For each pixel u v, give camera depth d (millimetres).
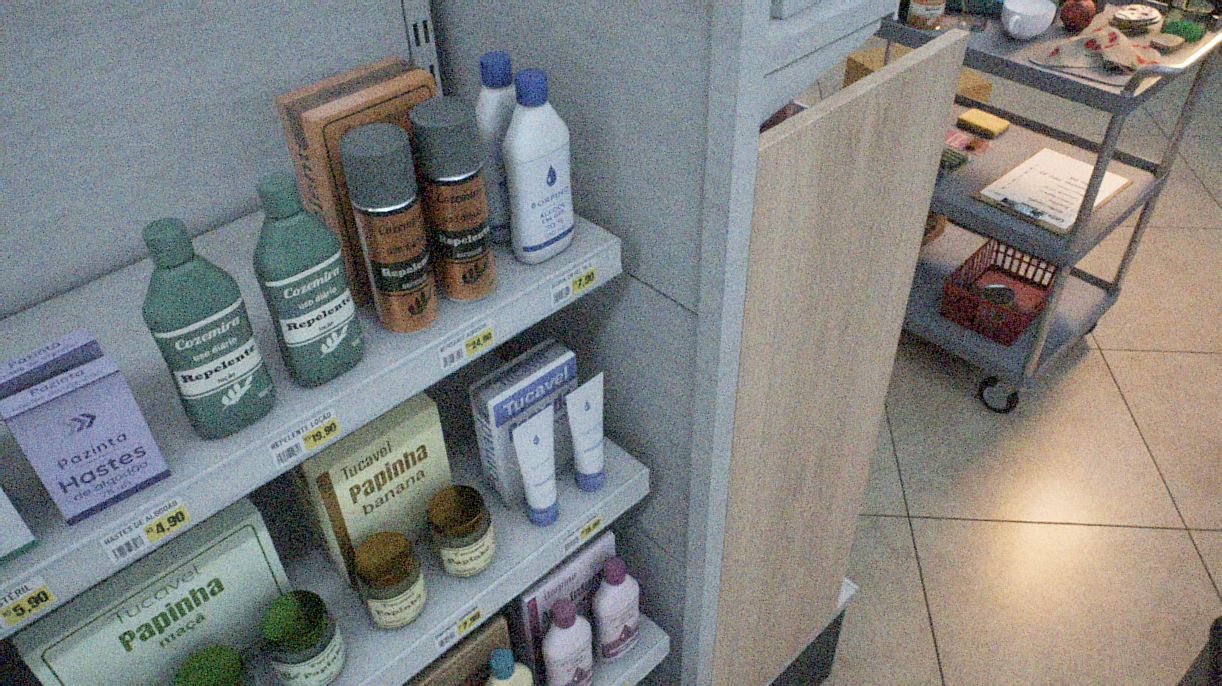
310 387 758
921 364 2497
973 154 2334
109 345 805
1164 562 2005
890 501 2148
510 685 1050
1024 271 2548
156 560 784
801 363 1054
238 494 720
